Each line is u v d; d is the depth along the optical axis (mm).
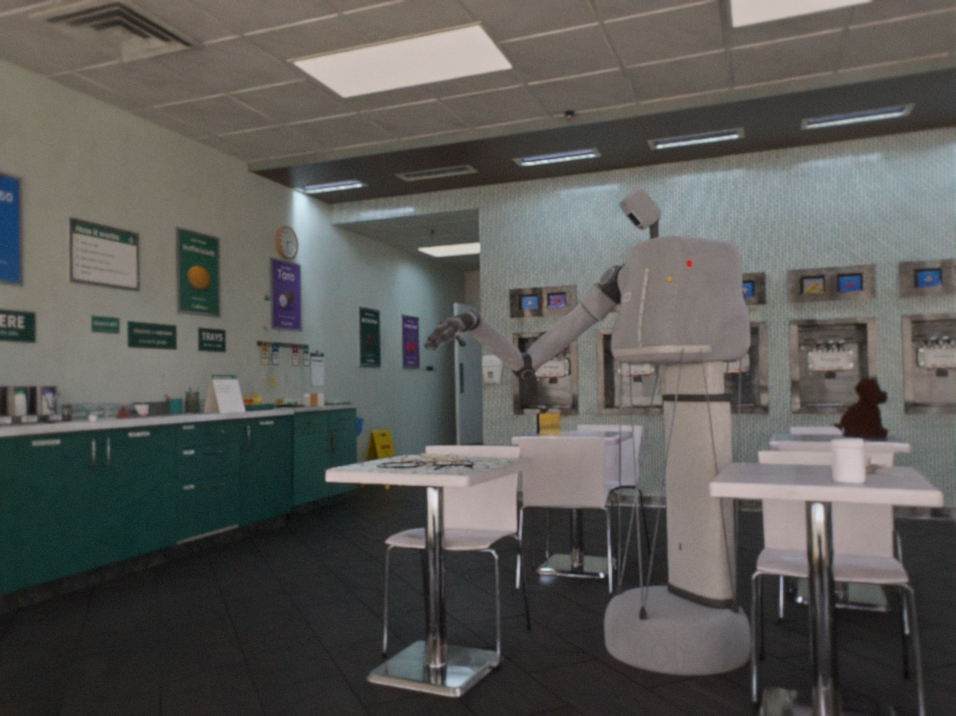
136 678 2774
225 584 4059
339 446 6709
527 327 6690
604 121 5229
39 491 3783
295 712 2446
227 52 4219
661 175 6299
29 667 2920
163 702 2555
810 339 6054
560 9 3800
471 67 4421
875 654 2872
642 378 6597
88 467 4049
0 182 4244
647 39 4153
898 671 2706
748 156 6058
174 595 3870
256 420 5380
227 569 4394
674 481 3064
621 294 3054
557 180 6619
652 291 2856
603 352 6449
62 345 4584
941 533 5048
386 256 8543
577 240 6544
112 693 2644
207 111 5101
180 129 5445
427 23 3918
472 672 2673
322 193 7029
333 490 6598
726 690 2554
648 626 2753
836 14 3933
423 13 3813
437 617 2749
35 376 4413
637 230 6360
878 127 5520
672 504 3079
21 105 4390
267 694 2594
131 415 4475
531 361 3338
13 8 3744
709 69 4572
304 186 6763
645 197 2925
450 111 5179
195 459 4801
